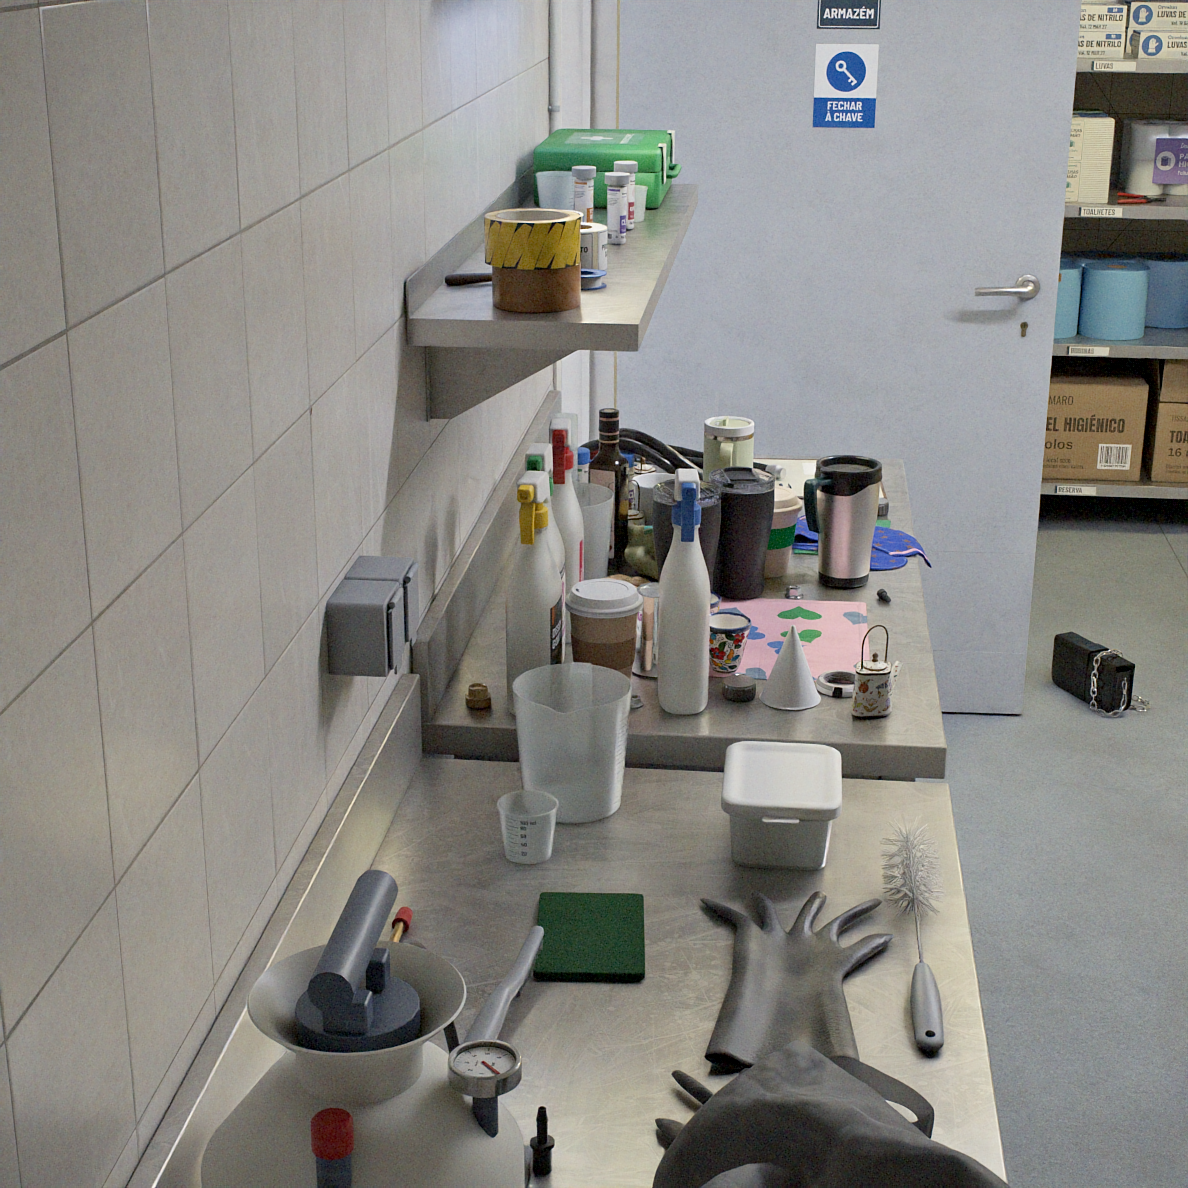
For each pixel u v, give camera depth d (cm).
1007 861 384.7
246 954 155.9
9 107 103.2
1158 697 464.9
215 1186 103.3
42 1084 113.4
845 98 409.6
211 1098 140.6
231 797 149.9
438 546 233.6
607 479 267.5
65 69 110.6
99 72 116.0
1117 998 336.7
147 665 129.0
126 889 126.7
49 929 113.5
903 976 173.3
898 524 293.2
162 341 129.4
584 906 183.7
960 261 419.3
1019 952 351.3
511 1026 165.3
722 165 416.2
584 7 412.0
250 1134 103.2
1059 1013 332.0
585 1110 153.9
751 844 197.5
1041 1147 296.1
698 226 420.9
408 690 209.5
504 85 269.5
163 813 133.7
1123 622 513.5
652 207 282.4
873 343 426.5
